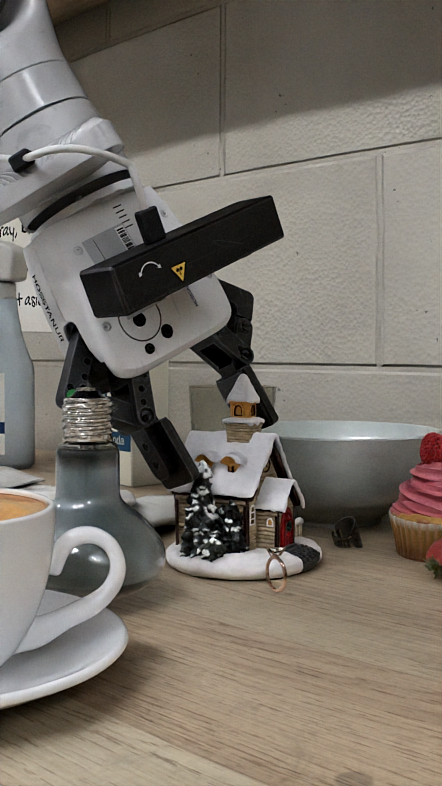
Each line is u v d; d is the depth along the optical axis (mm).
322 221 842
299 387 867
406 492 547
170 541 594
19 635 316
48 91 482
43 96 481
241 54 908
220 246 468
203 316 521
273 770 258
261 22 887
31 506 338
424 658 359
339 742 278
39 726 287
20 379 948
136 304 430
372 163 800
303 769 258
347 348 826
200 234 458
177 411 989
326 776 254
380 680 334
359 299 815
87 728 287
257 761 264
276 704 311
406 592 464
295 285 867
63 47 1127
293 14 858
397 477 609
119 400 489
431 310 762
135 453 835
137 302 430
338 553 560
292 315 871
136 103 1026
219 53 930
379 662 355
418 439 609
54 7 1073
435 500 533
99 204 494
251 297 567
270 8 878
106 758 265
